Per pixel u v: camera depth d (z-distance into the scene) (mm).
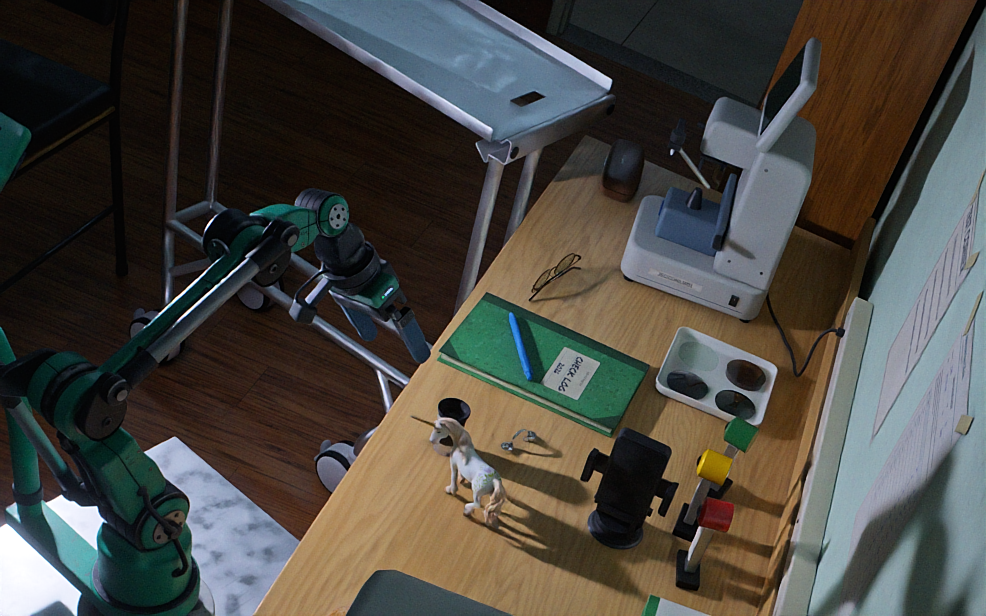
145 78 3015
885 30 2109
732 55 4484
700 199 1917
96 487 1054
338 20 1843
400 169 3190
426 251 3007
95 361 2356
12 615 1223
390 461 1495
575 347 1753
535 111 1887
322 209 1092
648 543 1584
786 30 4853
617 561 1542
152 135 2878
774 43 4715
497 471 1558
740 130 1787
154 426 2317
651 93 4028
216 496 1433
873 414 1528
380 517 1432
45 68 2118
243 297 2607
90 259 2527
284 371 2553
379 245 2950
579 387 1700
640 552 1568
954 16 2076
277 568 1405
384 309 1188
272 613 1287
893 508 1184
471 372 1654
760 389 1889
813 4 2091
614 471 1439
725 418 1802
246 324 2596
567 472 1608
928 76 2158
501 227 3198
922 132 2260
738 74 4393
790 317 2060
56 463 1053
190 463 1448
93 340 2388
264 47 3322
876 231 2364
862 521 1316
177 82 2099
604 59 4062
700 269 1919
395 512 1446
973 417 1013
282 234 1004
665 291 1944
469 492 1515
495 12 2023
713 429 1786
